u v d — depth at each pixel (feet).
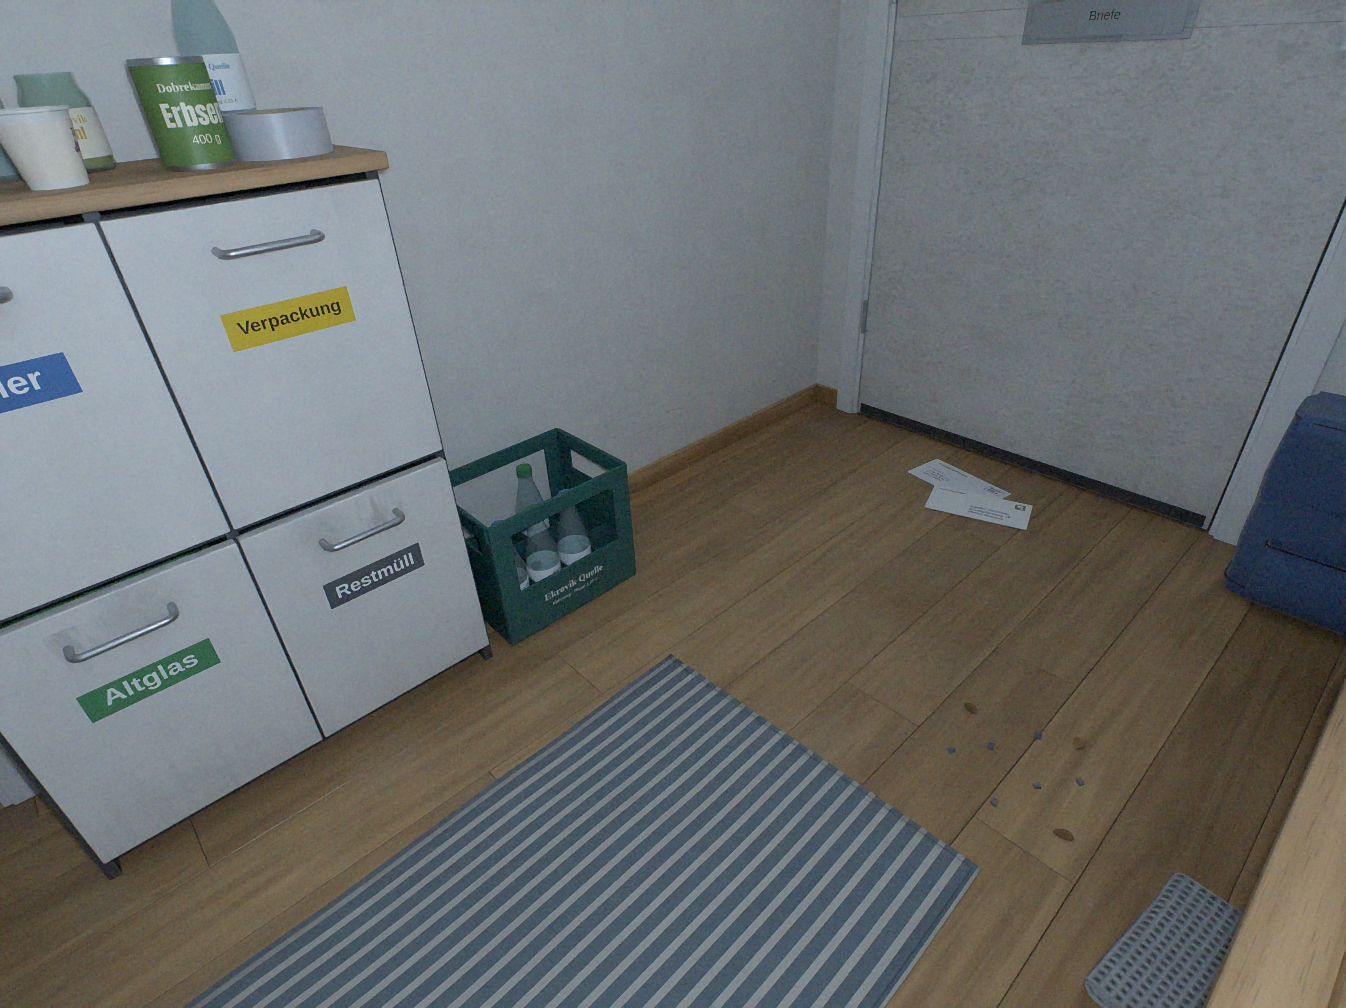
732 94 5.243
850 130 5.979
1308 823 1.721
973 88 5.171
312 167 2.789
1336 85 3.861
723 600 4.832
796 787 3.591
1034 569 4.942
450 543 3.882
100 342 2.563
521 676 4.339
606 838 3.412
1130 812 3.405
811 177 6.135
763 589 4.907
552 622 4.716
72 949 3.115
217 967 3.023
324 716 3.746
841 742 3.821
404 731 4.030
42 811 3.708
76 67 2.935
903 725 3.894
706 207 5.469
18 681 2.772
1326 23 3.801
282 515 3.931
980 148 5.293
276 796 3.714
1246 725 3.784
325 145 2.970
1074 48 4.643
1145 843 3.274
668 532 5.534
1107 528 5.295
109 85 3.020
